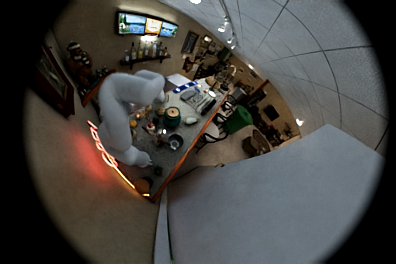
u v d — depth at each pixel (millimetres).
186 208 302
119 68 548
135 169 360
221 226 127
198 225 156
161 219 177
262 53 771
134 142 451
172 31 697
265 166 349
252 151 2336
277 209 87
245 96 3496
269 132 3758
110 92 100
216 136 1203
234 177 464
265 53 689
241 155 2294
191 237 97
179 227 152
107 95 93
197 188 554
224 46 2628
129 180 294
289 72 535
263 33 320
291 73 506
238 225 108
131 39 394
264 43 469
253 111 3600
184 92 973
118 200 109
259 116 3554
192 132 764
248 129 3345
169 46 1002
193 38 1215
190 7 332
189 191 544
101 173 130
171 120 587
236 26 480
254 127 3804
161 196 460
